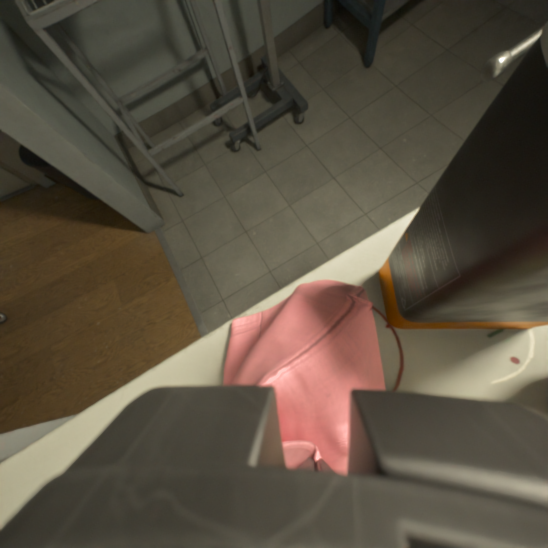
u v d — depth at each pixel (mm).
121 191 1283
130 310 1421
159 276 1462
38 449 265
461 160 114
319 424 123
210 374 257
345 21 1834
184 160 1723
